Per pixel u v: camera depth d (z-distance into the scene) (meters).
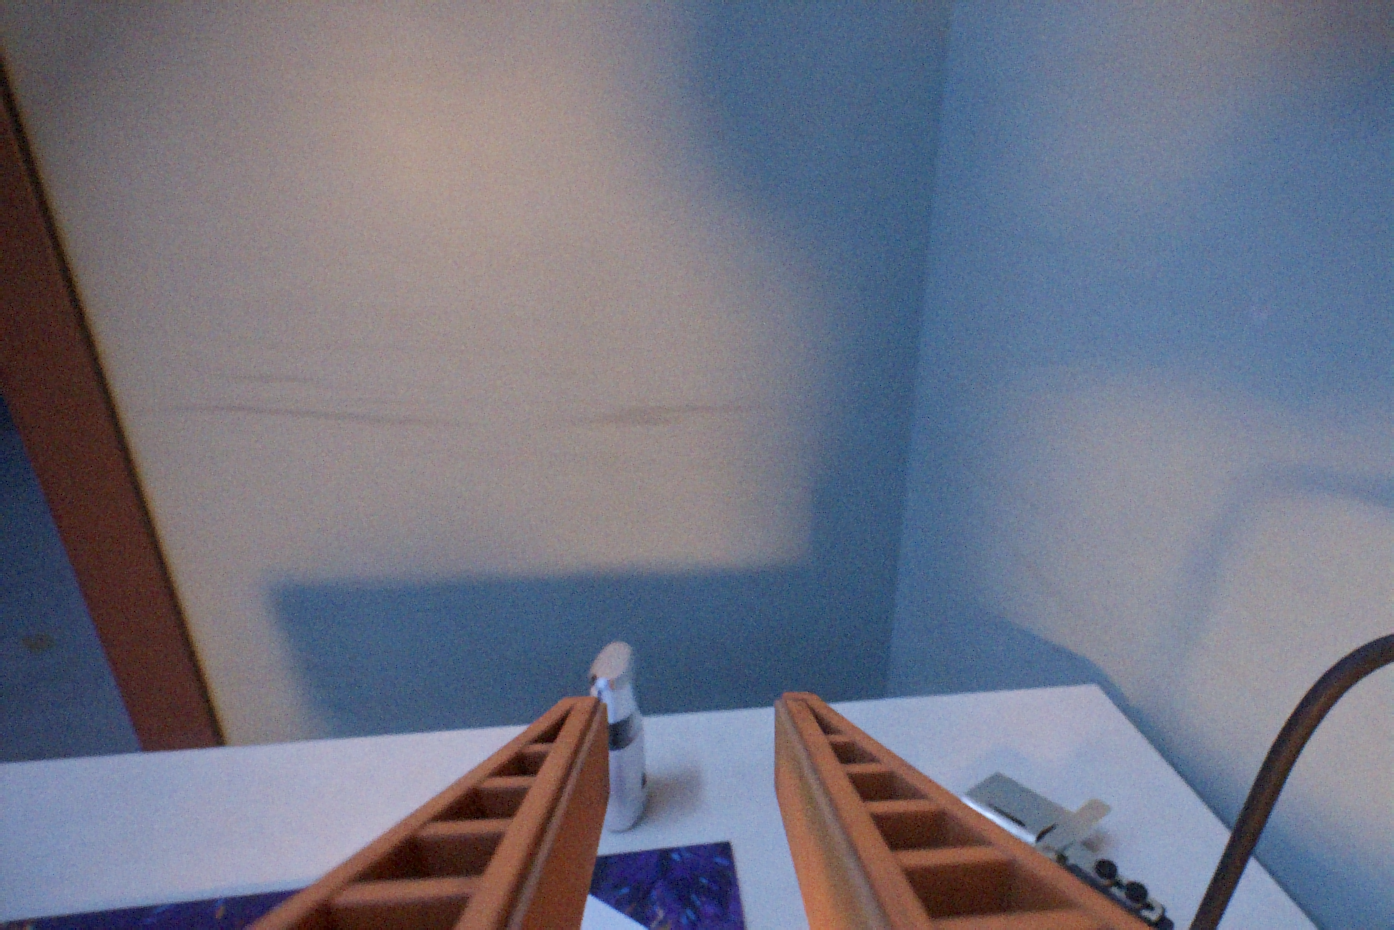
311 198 0.664
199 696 0.806
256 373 0.708
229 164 0.642
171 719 0.809
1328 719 0.362
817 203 0.757
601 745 0.099
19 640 1.852
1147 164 0.464
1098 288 0.518
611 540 0.850
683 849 0.352
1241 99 0.392
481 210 0.696
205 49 0.609
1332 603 0.357
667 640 0.916
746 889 0.339
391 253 0.694
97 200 0.632
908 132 0.749
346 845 0.342
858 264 0.789
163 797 0.357
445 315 0.724
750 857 0.354
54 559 2.194
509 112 0.671
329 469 0.755
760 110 0.713
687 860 0.347
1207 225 0.419
